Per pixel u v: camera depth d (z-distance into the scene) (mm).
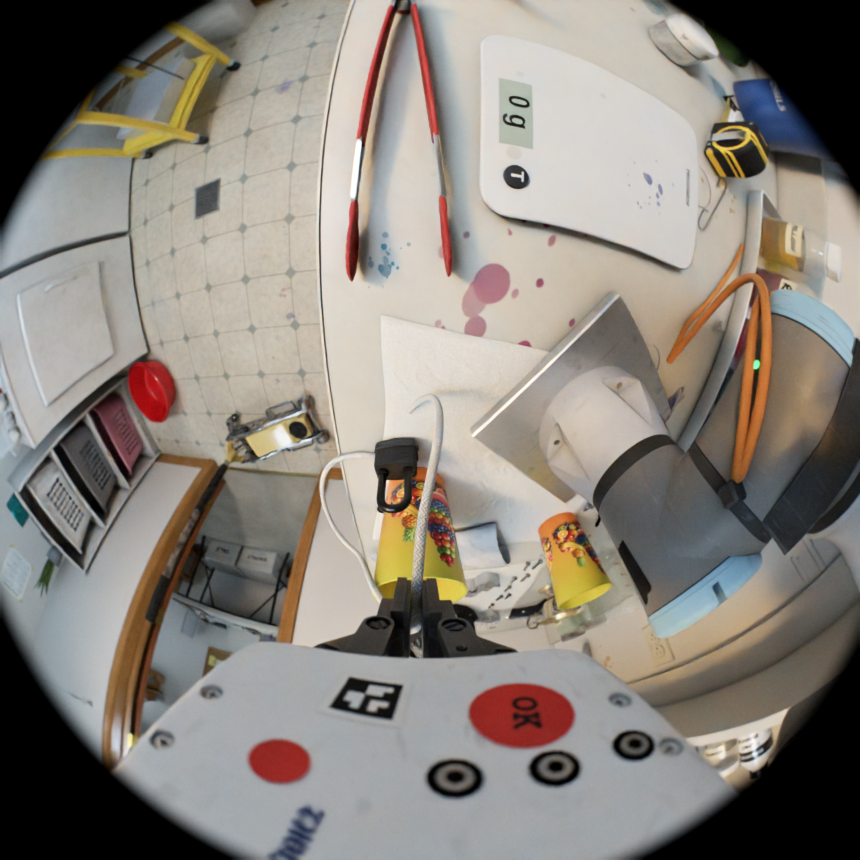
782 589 113
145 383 1015
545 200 137
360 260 170
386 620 84
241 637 1542
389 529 222
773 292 56
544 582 532
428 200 149
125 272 600
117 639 323
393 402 238
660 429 165
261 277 882
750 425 70
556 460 236
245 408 1219
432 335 207
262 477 1504
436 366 222
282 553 2057
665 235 142
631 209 133
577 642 632
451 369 225
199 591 1747
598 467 182
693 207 120
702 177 107
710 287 178
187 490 1145
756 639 113
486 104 94
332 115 100
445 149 127
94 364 522
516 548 410
